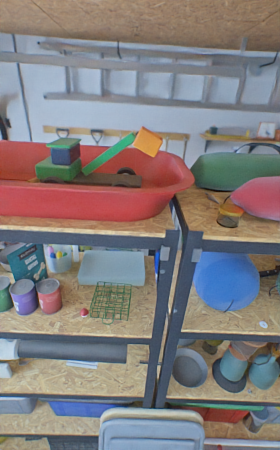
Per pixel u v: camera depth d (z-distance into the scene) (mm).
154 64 1644
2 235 561
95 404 1094
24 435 1146
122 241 568
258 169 767
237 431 1185
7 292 778
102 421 982
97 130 2208
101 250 2994
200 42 1768
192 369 1049
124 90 2101
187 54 1909
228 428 1194
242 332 742
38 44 1882
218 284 711
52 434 1142
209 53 1964
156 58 1982
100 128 2248
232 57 1918
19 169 887
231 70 1660
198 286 768
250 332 742
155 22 1372
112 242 569
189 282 626
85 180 680
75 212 563
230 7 1101
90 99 2067
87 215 570
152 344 765
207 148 2353
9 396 956
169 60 1988
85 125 2249
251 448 1110
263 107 2037
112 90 2101
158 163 856
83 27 1571
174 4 1101
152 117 2212
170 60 1988
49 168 643
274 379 937
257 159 772
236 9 1121
